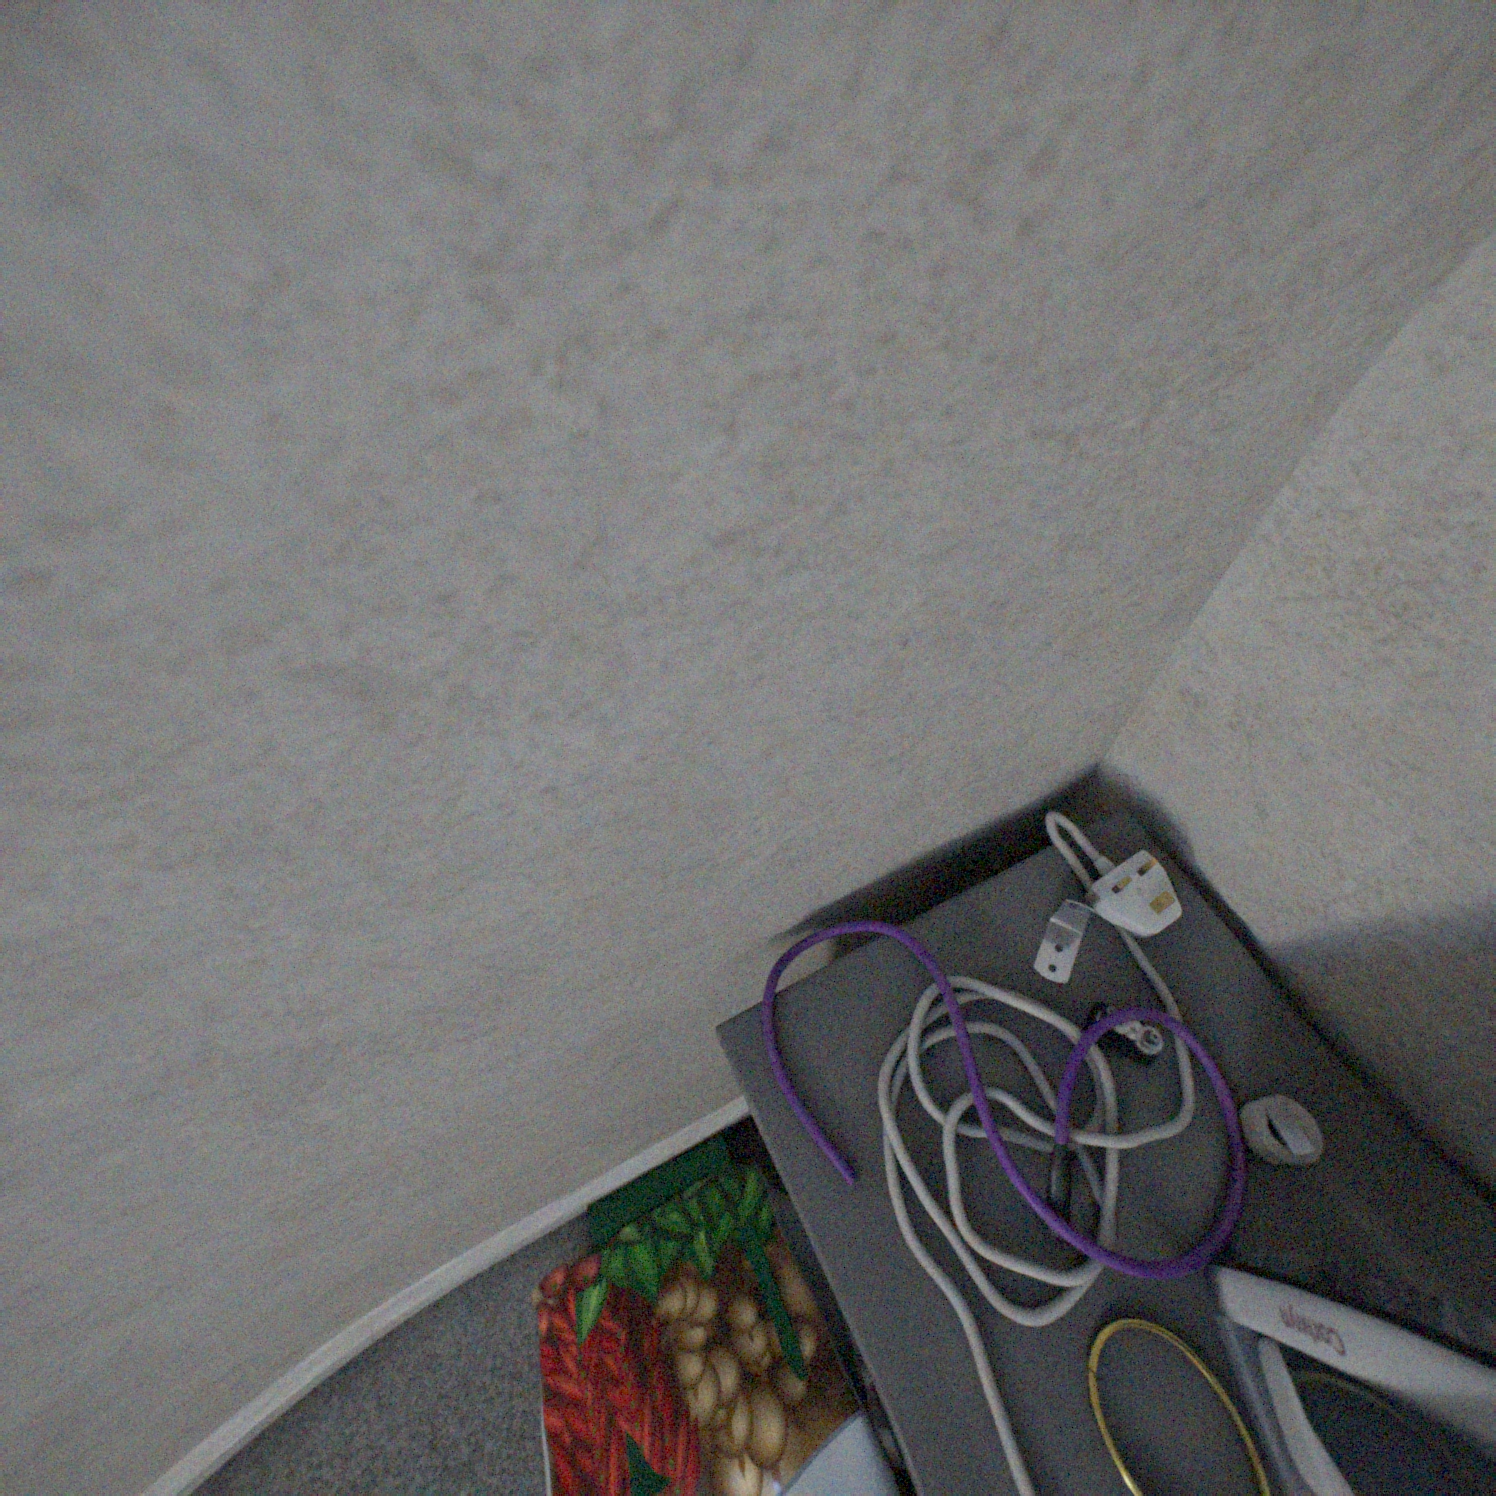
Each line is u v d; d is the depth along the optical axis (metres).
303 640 0.187
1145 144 0.192
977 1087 0.459
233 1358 0.753
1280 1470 0.399
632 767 0.297
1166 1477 0.403
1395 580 0.348
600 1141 0.850
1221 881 0.537
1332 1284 0.342
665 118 0.139
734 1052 0.498
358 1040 0.371
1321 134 0.220
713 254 0.161
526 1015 0.449
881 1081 0.476
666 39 0.132
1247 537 0.402
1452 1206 0.452
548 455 0.179
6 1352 0.451
